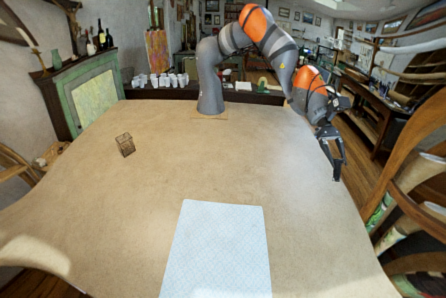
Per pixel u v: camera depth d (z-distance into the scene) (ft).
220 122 3.519
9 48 2.478
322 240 1.565
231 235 1.649
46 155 3.223
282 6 21.742
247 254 1.499
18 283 2.676
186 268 1.388
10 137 2.528
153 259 1.430
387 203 2.144
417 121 1.537
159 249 1.510
